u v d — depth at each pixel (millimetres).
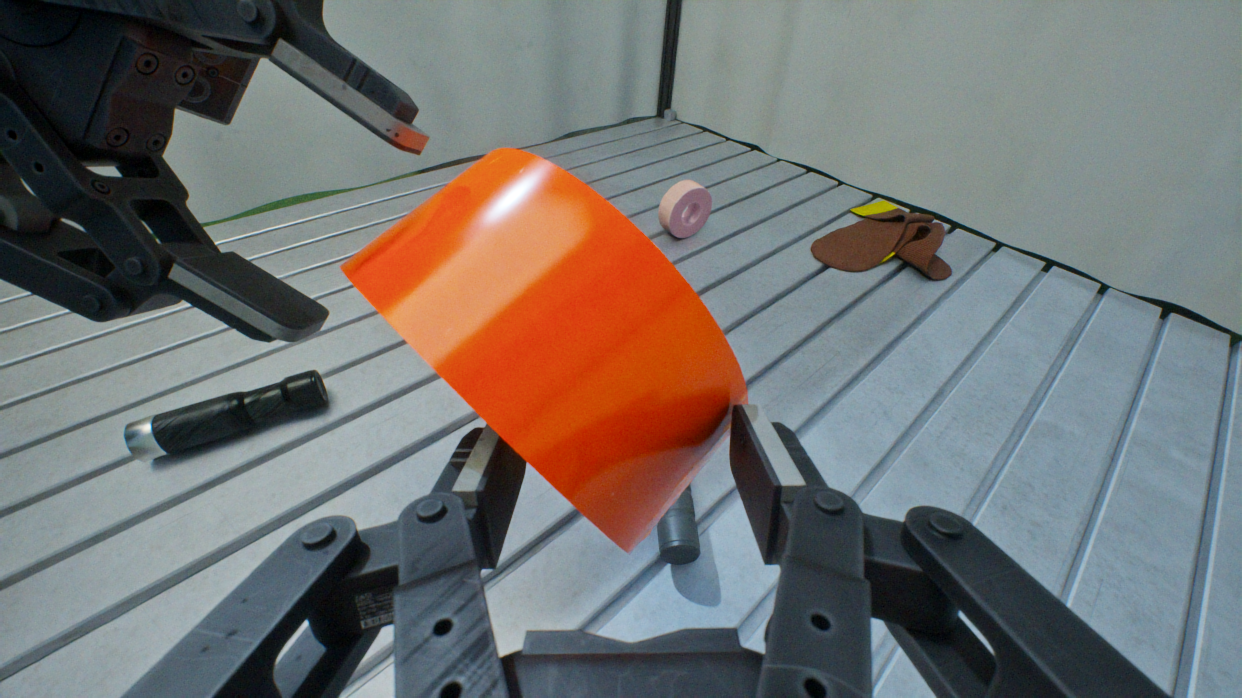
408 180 693
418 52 638
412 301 101
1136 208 522
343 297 479
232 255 151
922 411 413
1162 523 327
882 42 640
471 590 65
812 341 459
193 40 136
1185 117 469
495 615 267
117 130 126
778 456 103
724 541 306
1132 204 523
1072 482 350
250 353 414
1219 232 485
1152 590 292
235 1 114
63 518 296
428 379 406
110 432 346
